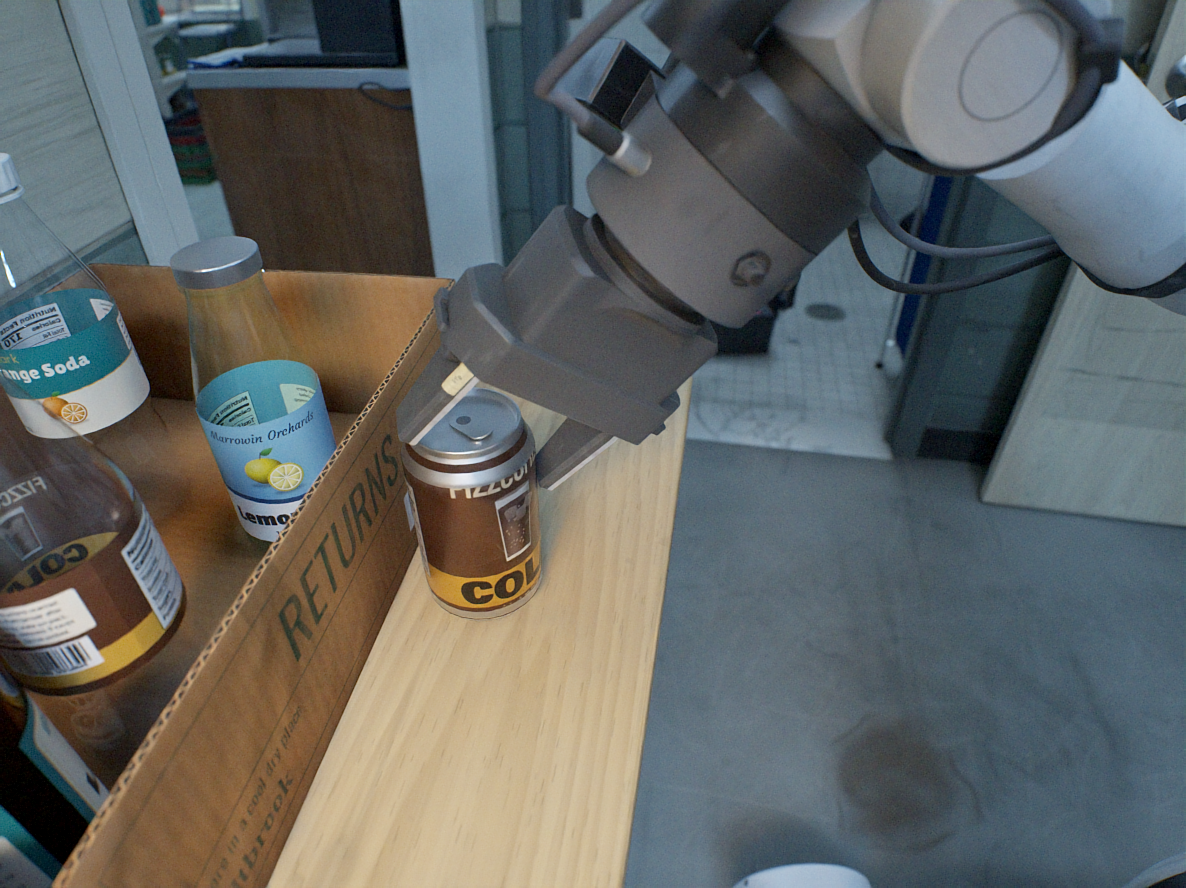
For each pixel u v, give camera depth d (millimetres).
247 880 281
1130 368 1511
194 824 245
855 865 1139
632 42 2211
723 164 242
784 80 237
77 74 547
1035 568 1634
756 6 221
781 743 1312
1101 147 265
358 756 347
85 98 558
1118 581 1597
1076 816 1186
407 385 412
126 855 212
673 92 253
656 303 282
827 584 1609
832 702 1376
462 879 302
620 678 381
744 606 1564
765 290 275
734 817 1206
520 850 312
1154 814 1181
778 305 2327
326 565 333
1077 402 1584
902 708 1362
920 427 1894
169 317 533
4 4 477
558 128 1649
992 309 1681
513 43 1528
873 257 2991
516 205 1747
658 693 1398
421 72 1424
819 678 1419
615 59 315
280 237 1972
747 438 2021
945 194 1825
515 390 305
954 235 1605
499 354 289
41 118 521
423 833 318
